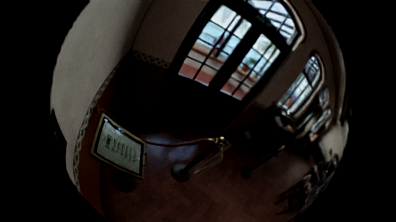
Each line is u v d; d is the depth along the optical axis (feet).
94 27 1.023
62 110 0.760
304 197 3.733
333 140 14.393
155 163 5.233
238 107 8.226
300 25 4.241
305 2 2.605
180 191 4.755
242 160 8.167
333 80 7.512
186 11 3.931
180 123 7.891
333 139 14.514
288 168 10.276
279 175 8.740
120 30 2.324
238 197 5.679
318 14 2.258
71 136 1.091
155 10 3.660
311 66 6.706
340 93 6.967
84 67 1.313
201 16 4.389
